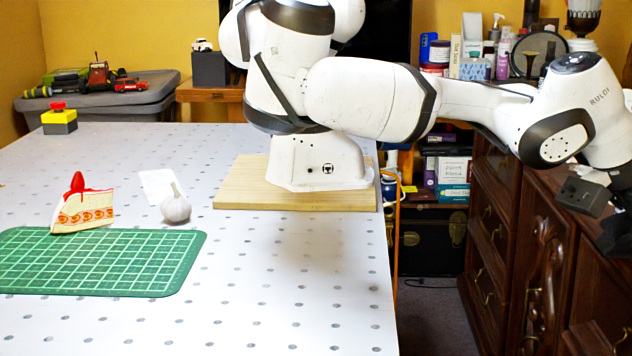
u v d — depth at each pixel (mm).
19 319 891
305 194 1289
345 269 1022
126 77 2662
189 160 1560
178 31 2893
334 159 1315
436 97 934
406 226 2655
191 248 1093
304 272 1013
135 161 1556
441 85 996
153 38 2909
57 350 821
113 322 882
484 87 1061
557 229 1524
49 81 2759
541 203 1649
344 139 1338
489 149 2171
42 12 2901
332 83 890
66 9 2891
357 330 858
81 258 1061
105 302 932
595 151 1014
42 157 1593
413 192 2668
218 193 1298
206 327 868
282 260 1053
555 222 1539
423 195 2639
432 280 2701
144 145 1684
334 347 828
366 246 1100
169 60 2935
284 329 862
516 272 1804
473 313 2356
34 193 1356
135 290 959
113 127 1859
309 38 927
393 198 2669
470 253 2505
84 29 2914
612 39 2361
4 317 896
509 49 2552
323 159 1313
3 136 2606
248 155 1537
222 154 1604
